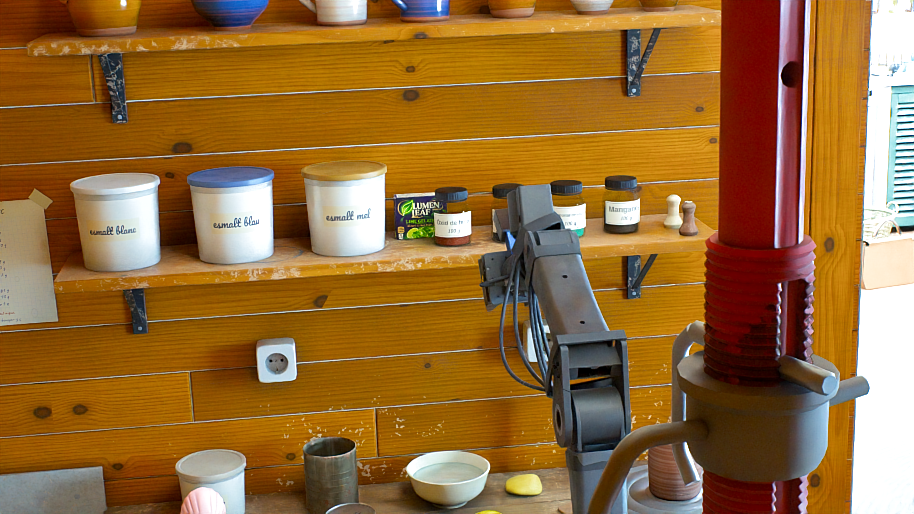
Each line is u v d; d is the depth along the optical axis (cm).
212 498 206.5
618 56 227.0
